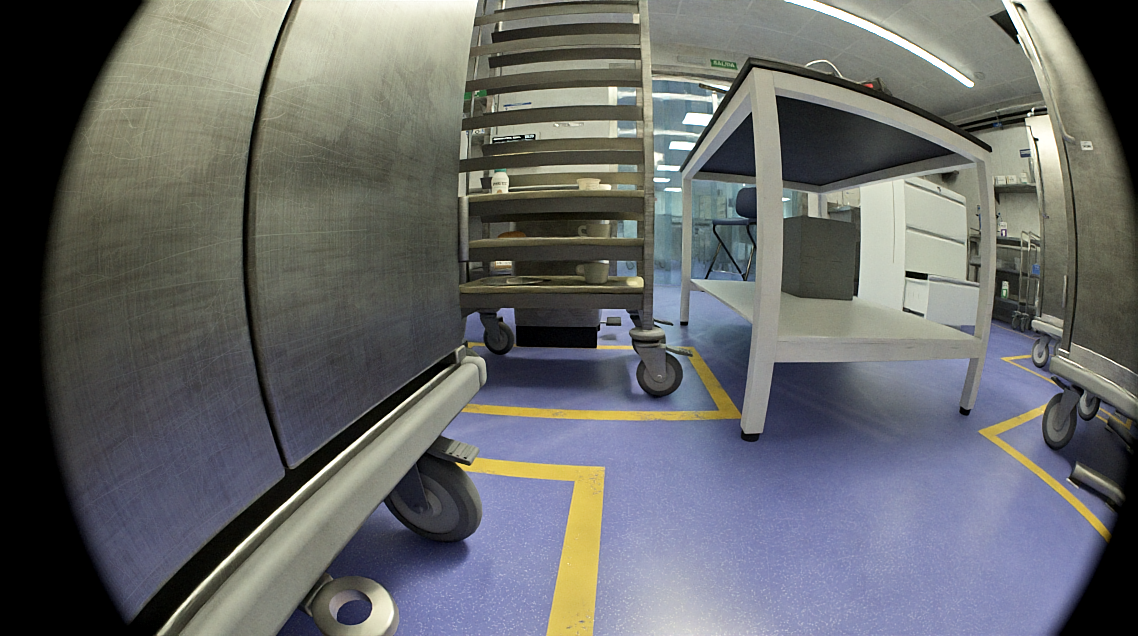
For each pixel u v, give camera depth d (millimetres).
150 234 63
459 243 444
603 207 941
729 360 1326
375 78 219
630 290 992
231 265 122
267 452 145
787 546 425
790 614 303
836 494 520
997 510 301
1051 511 183
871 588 297
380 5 186
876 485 515
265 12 82
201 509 83
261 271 147
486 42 3021
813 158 1194
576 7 812
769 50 2898
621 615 343
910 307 1710
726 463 670
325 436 203
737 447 727
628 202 935
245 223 133
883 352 673
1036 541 163
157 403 69
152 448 60
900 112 548
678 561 430
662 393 1000
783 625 290
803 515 486
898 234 1732
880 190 1851
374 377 271
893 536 376
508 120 902
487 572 403
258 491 130
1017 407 609
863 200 2068
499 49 853
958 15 910
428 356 373
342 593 158
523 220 1278
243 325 134
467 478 428
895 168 1002
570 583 395
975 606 162
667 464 681
